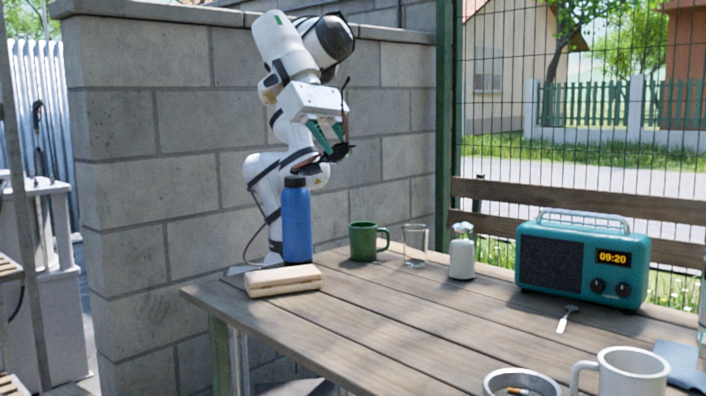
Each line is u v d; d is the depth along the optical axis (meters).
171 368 1.762
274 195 1.548
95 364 2.499
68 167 4.740
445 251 2.617
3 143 4.367
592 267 1.089
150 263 1.671
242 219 1.893
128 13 1.520
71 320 2.304
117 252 1.595
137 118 1.592
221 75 1.772
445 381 0.842
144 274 1.662
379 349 0.953
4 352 1.980
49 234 2.315
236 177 1.859
